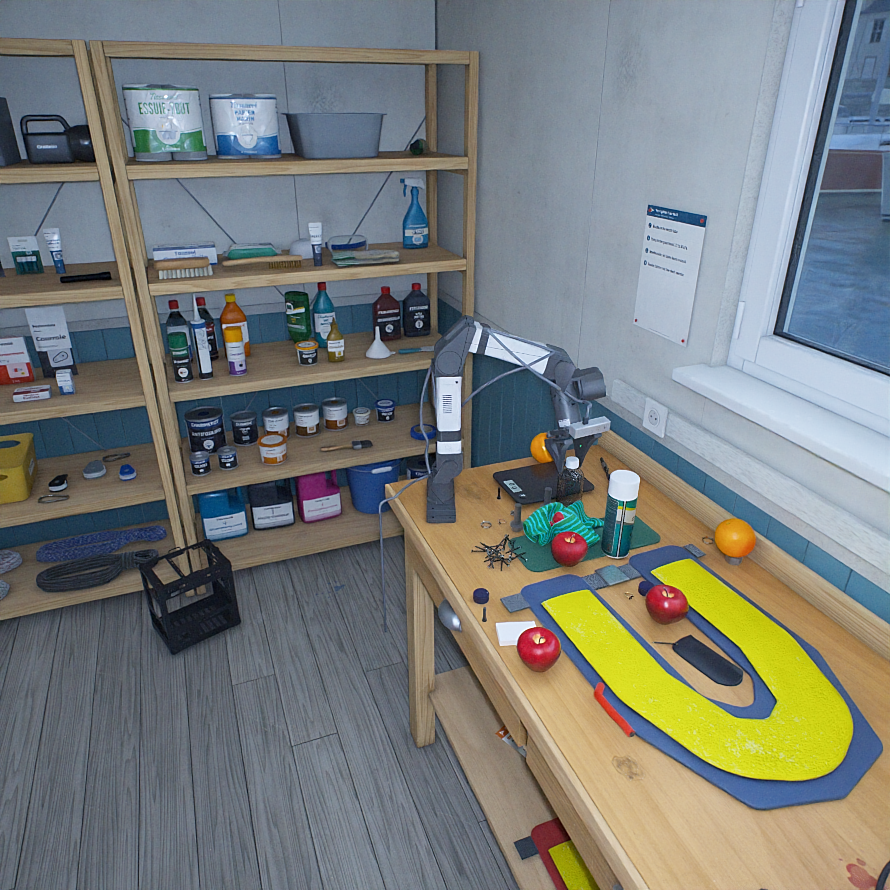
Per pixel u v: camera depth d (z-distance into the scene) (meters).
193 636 2.499
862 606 1.255
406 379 3.250
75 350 2.675
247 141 2.326
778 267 1.378
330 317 2.799
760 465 1.440
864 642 1.251
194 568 2.729
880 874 0.870
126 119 2.430
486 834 1.869
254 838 1.882
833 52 1.220
